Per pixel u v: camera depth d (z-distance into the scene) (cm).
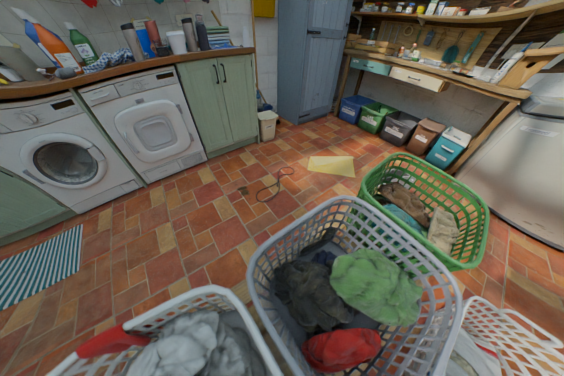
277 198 124.2
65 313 64.2
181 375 22.3
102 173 100.2
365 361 31.2
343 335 31.2
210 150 147.3
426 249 33.9
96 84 74.0
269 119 158.2
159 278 82.4
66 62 68.6
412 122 183.9
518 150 83.6
